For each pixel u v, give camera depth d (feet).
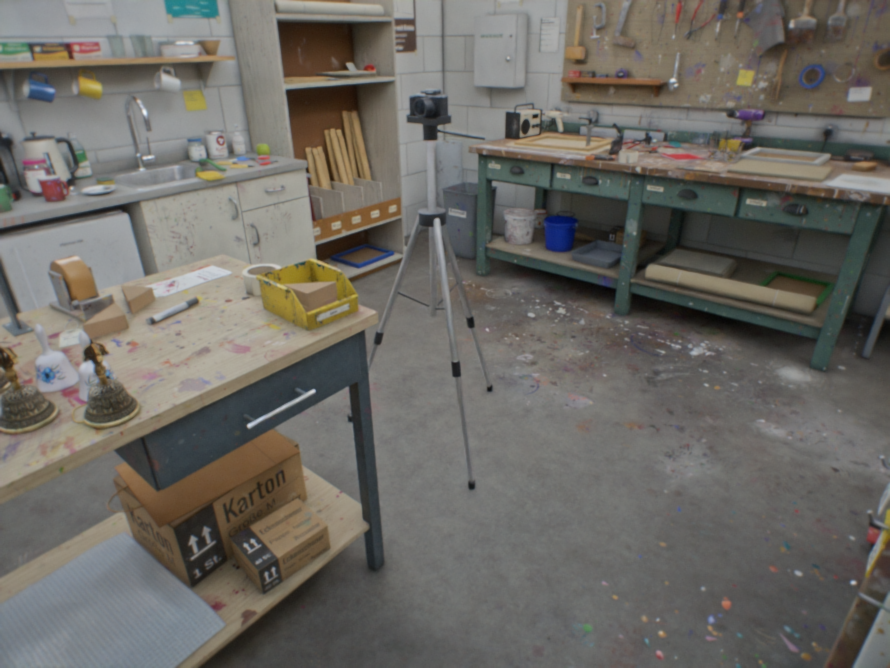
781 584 5.577
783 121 10.564
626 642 5.064
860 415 8.042
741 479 6.912
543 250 12.216
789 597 5.446
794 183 8.313
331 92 12.420
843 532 6.150
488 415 8.175
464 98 14.881
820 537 6.094
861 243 8.169
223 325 4.361
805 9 9.559
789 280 10.419
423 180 15.611
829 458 7.232
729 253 12.013
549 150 11.133
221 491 4.886
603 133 12.622
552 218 12.358
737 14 10.207
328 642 5.106
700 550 5.962
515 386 8.852
